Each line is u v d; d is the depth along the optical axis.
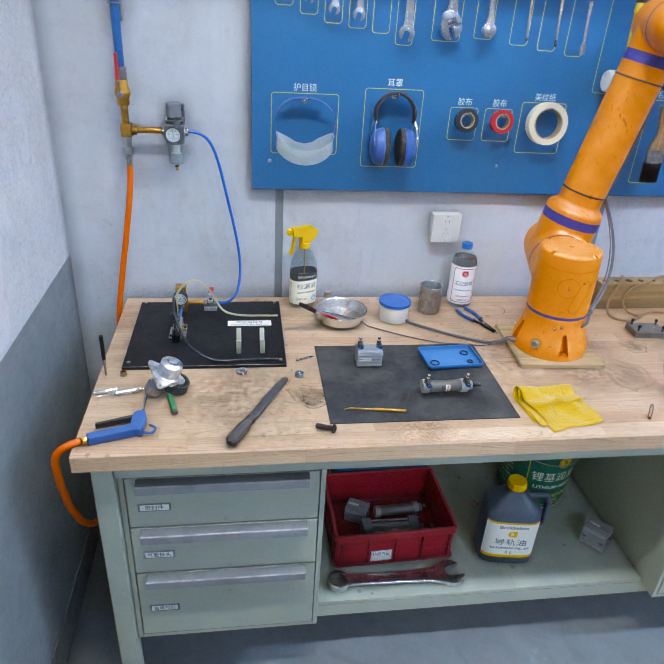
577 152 1.812
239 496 1.386
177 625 1.562
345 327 1.740
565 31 1.648
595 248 1.595
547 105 1.695
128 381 1.471
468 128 1.693
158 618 1.541
